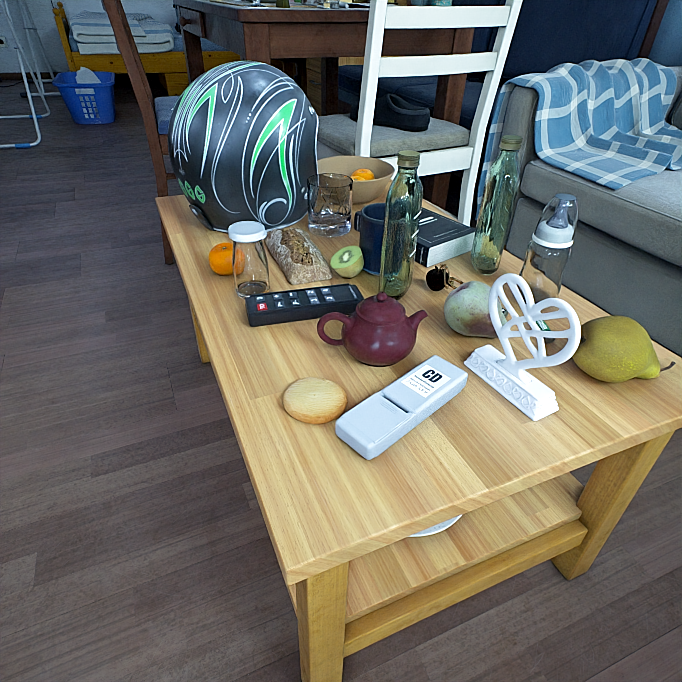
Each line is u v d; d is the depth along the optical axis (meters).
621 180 1.157
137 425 1.064
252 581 0.789
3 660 0.697
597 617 0.758
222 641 0.718
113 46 3.732
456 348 0.615
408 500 0.429
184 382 1.182
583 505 0.727
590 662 0.708
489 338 0.635
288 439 0.484
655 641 0.734
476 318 0.591
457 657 0.707
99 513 0.886
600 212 1.174
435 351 0.609
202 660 0.698
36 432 1.043
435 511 0.422
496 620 0.750
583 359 0.542
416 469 0.457
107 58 3.775
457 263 0.811
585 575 0.811
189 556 0.822
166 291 1.535
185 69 4.014
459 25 1.124
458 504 0.431
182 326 1.378
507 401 0.537
